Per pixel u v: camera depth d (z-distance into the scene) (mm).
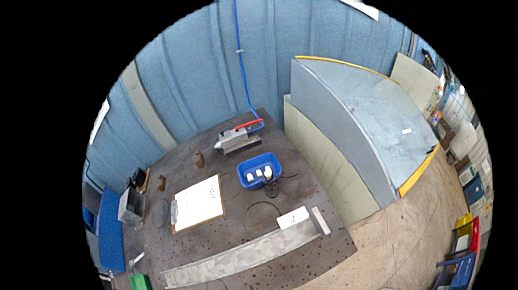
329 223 328
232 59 284
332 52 359
